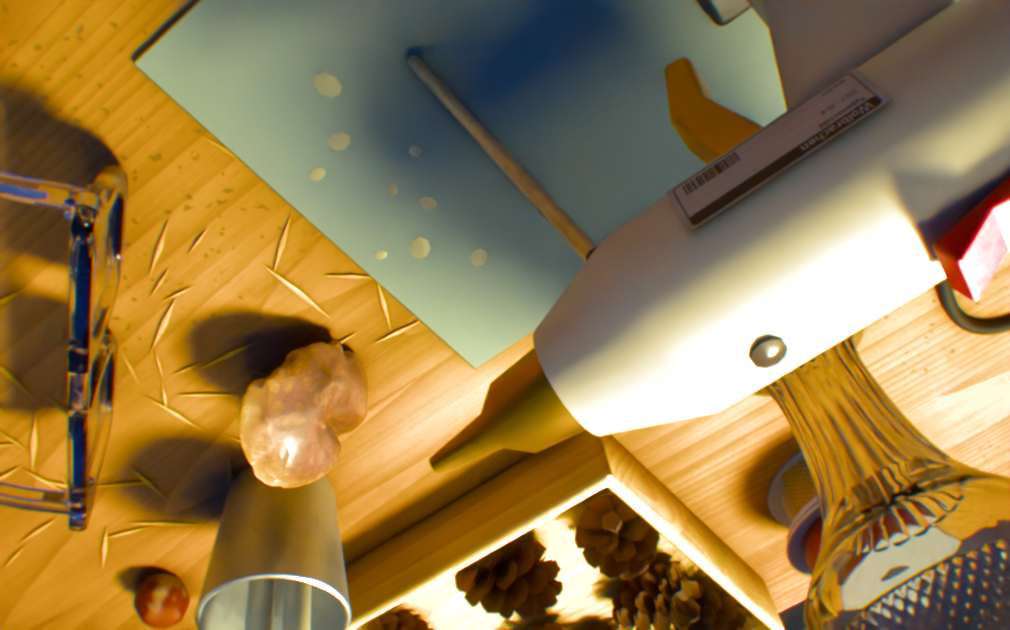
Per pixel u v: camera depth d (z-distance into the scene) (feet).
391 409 1.159
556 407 0.547
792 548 1.349
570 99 0.900
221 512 1.239
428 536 1.284
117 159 0.872
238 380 1.086
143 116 0.848
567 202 0.981
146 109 0.844
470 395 1.165
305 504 1.127
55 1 0.763
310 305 1.029
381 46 0.833
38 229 0.907
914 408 1.334
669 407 0.517
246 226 0.947
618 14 0.849
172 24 0.789
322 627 1.139
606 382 0.515
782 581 1.602
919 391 1.310
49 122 0.835
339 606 1.128
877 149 0.450
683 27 0.868
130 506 1.203
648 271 0.495
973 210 0.435
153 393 1.078
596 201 0.987
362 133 0.888
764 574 1.575
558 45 0.860
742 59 0.900
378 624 1.391
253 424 0.958
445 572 1.223
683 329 0.485
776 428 1.310
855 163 0.454
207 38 0.800
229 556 1.043
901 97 0.451
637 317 0.493
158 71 0.812
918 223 0.450
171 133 0.864
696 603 1.423
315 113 0.866
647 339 0.492
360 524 1.303
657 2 0.847
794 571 1.586
